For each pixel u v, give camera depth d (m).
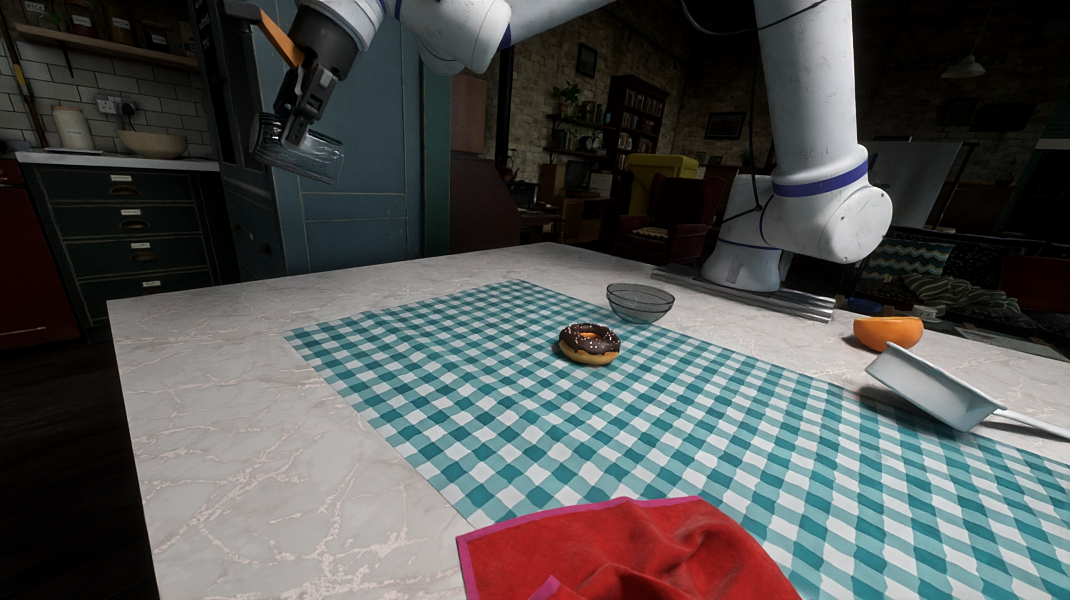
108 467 1.177
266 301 0.720
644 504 0.337
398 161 1.459
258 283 0.811
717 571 0.279
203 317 0.632
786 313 0.925
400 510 0.318
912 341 0.687
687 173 4.427
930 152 3.464
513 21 0.638
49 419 1.350
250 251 1.654
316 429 0.401
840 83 0.645
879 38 4.770
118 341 0.537
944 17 4.380
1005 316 2.009
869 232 0.755
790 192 0.766
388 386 0.486
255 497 0.318
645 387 0.538
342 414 0.428
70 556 0.923
